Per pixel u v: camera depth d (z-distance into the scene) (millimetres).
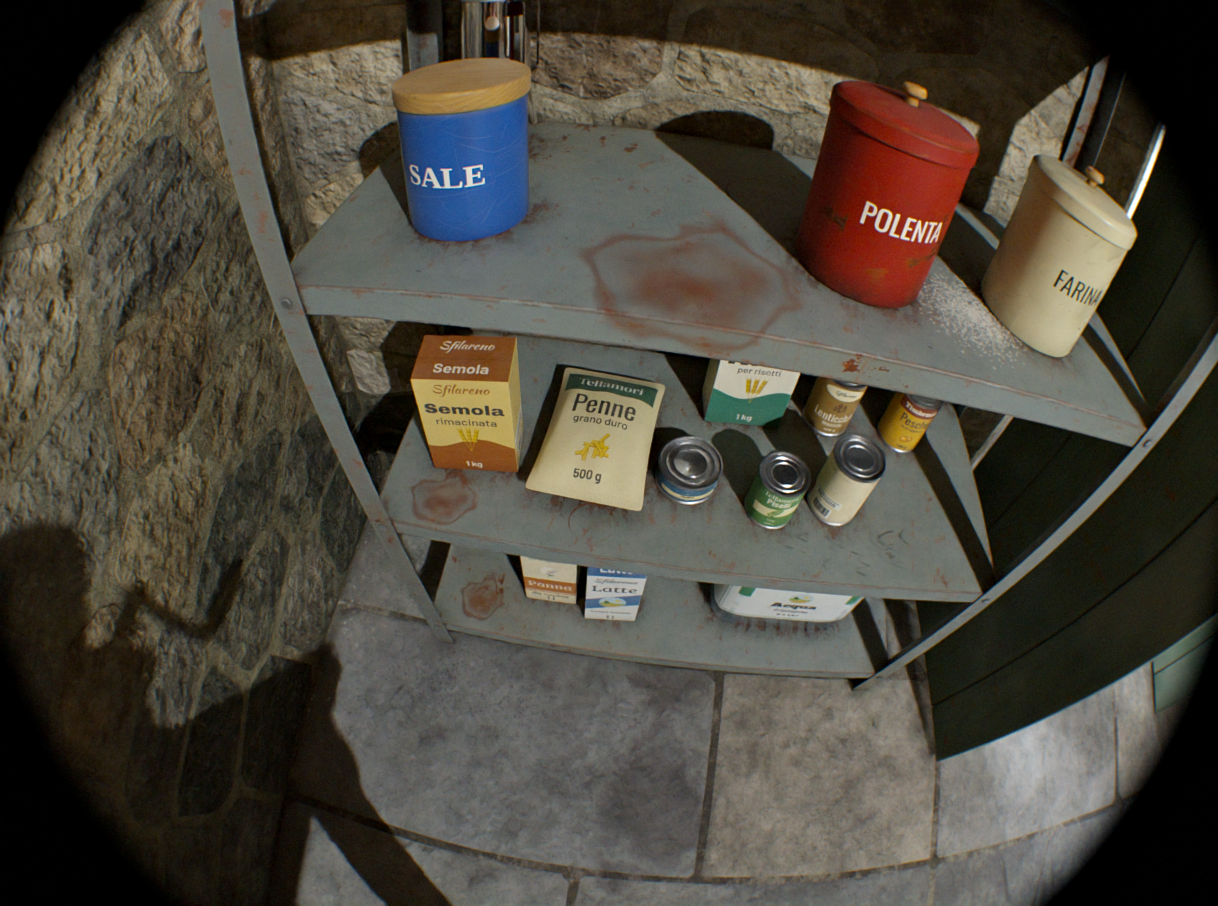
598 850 877
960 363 418
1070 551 689
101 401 452
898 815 898
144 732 497
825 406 821
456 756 976
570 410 793
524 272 446
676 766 990
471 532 730
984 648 888
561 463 749
